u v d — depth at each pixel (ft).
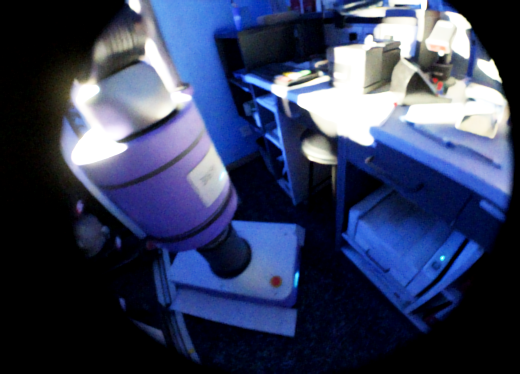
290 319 2.400
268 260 2.665
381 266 2.389
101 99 0.952
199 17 3.447
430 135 1.213
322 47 3.513
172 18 3.216
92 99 0.937
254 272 2.558
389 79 1.944
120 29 0.909
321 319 2.610
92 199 3.221
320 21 3.229
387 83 1.959
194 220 1.532
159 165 1.185
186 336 2.560
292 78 2.371
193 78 3.950
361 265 2.869
